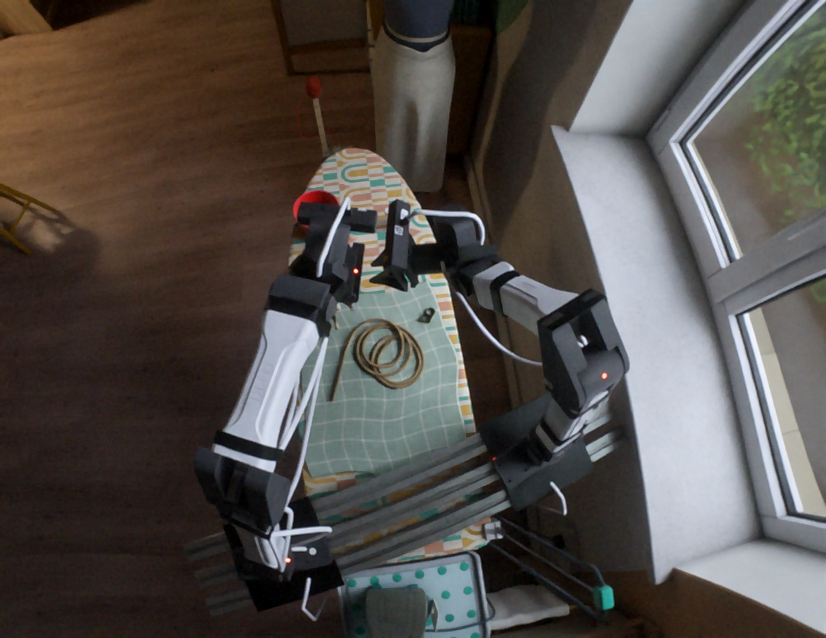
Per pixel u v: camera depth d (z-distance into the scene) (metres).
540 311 0.508
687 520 0.732
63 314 1.864
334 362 0.924
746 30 0.626
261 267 1.966
